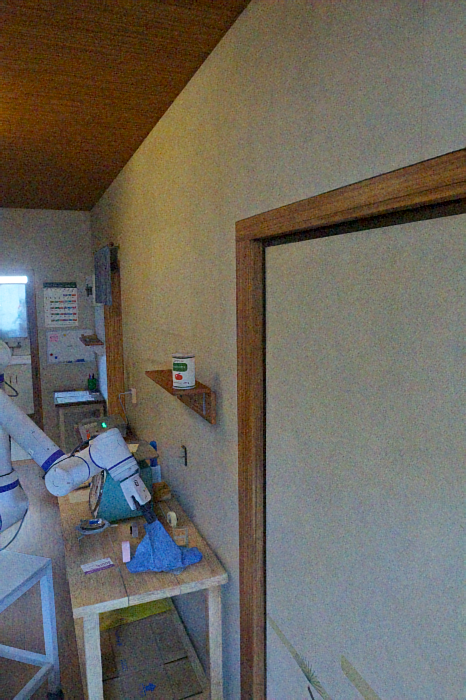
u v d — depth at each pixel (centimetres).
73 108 209.4
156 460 243.2
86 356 507.2
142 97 198.6
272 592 148.5
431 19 74.0
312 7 103.9
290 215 118.1
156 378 193.0
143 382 293.0
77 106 207.2
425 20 75.1
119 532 200.0
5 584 183.1
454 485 80.1
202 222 178.0
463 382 77.4
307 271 119.5
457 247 77.0
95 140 256.2
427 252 82.9
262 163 130.5
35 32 145.4
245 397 150.1
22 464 498.2
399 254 89.3
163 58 164.4
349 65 93.5
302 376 124.6
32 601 278.3
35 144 261.1
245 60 136.6
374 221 95.1
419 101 77.5
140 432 310.8
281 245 131.1
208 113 166.2
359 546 105.6
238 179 145.8
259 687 158.6
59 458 171.0
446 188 73.6
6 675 223.5
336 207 100.3
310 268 118.1
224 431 168.8
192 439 205.0
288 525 136.3
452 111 71.6
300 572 131.2
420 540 88.1
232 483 164.5
